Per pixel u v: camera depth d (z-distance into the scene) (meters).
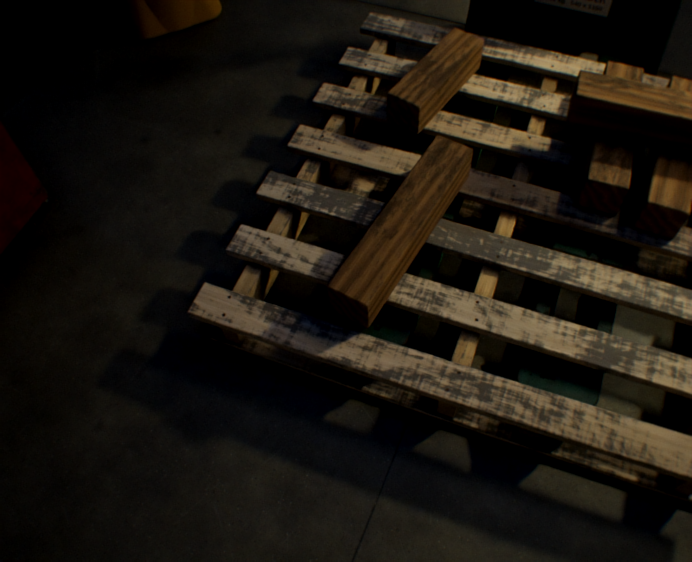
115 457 1.227
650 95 1.280
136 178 1.621
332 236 1.496
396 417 1.252
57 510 1.174
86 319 1.400
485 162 1.604
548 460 1.192
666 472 1.049
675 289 1.233
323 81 1.792
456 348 1.206
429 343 1.336
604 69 1.485
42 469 1.218
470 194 1.383
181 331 1.375
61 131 1.729
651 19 1.608
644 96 1.279
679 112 1.251
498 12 1.766
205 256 1.480
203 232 1.518
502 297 1.389
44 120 1.757
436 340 1.340
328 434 1.238
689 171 1.281
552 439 1.163
